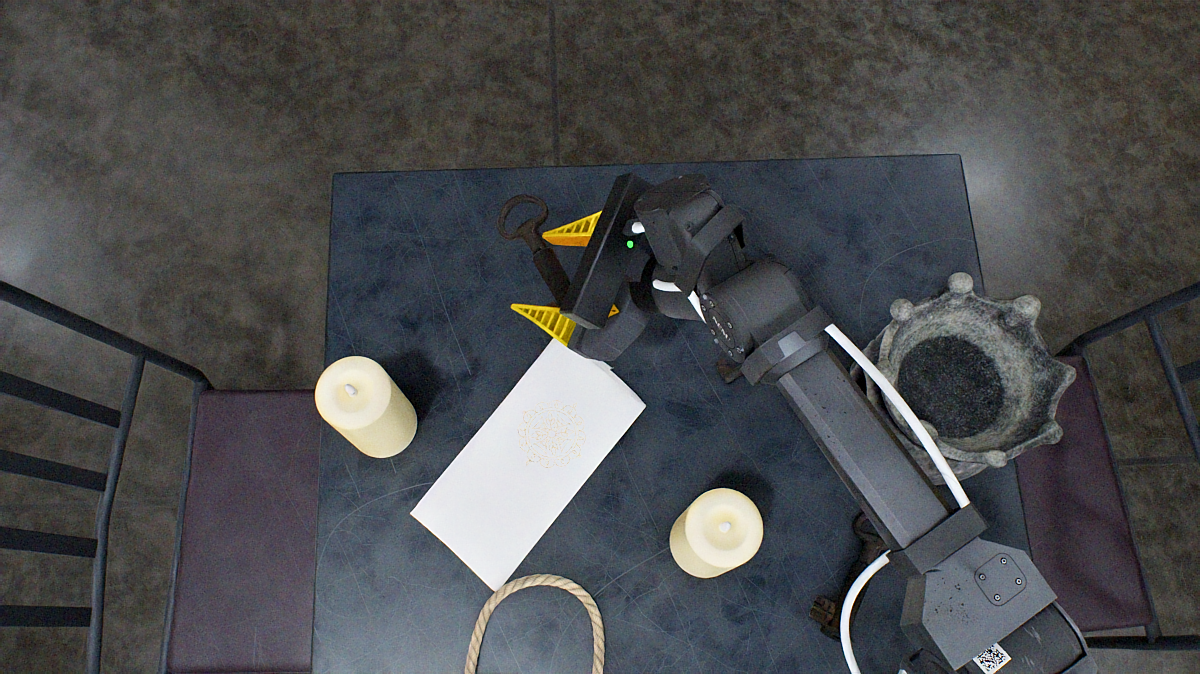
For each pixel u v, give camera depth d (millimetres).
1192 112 2011
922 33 2058
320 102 1977
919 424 591
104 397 1777
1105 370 1832
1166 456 1783
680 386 1042
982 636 563
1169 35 2069
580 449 1013
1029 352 852
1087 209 1937
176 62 2000
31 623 1028
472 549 980
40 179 1911
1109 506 1291
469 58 2017
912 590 594
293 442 1296
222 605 1229
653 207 677
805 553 989
